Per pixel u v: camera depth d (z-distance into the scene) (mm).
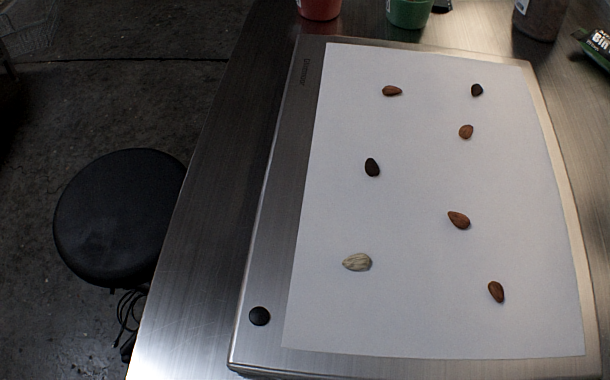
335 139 448
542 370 299
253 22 619
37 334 1215
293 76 509
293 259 369
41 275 1349
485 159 431
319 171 423
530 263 358
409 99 484
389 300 344
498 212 392
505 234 378
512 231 379
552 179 415
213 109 508
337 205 400
